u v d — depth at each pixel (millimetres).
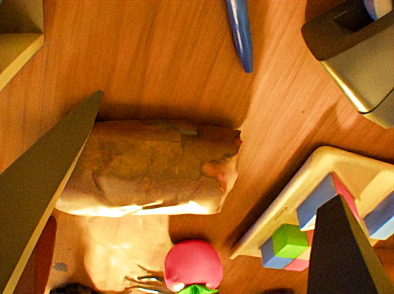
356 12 214
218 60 248
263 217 357
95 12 214
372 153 335
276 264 396
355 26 220
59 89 250
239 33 221
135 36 229
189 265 366
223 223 389
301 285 544
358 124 305
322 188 333
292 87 271
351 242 101
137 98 264
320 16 227
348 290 97
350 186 346
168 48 238
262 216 359
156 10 218
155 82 256
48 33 219
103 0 209
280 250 375
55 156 69
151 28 226
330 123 301
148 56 241
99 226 371
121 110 270
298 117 293
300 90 273
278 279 514
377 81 195
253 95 273
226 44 240
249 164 326
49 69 238
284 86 269
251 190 353
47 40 223
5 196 58
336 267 103
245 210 376
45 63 234
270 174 339
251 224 396
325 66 197
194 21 226
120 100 263
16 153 288
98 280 460
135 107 269
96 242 393
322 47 203
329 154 313
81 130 78
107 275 452
